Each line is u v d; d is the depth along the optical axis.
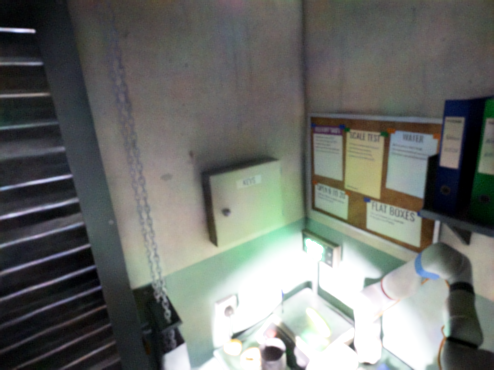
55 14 0.689
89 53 0.801
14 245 0.750
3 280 0.747
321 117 1.255
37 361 0.834
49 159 0.759
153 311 0.976
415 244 1.018
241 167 1.126
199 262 1.152
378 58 0.996
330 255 1.261
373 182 1.106
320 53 1.199
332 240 1.379
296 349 1.167
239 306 1.332
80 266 0.849
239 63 1.094
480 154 0.623
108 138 0.869
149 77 0.908
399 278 0.928
